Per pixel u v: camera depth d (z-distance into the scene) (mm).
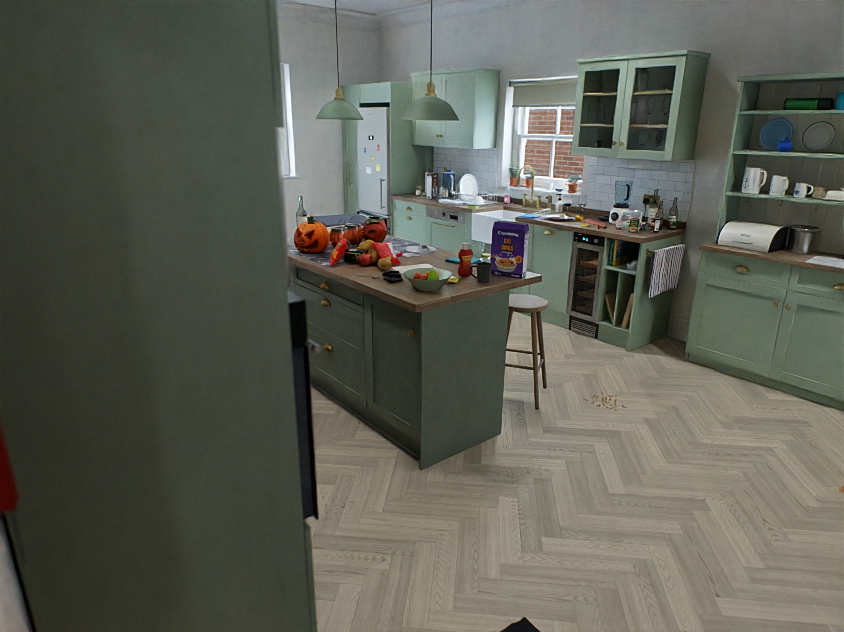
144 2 954
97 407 1069
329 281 3395
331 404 3709
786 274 3748
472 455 3160
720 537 2554
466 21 6017
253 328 1227
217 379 1205
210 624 1350
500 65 5785
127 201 1013
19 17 859
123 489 1139
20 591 1553
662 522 2646
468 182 6056
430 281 2834
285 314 1267
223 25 1039
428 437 2992
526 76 5566
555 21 5203
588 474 3000
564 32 5154
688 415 3613
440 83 6023
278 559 1428
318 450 3194
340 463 3075
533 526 2612
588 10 4934
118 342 1063
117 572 1174
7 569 538
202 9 1011
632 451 3213
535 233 5099
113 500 1132
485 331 3062
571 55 5145
